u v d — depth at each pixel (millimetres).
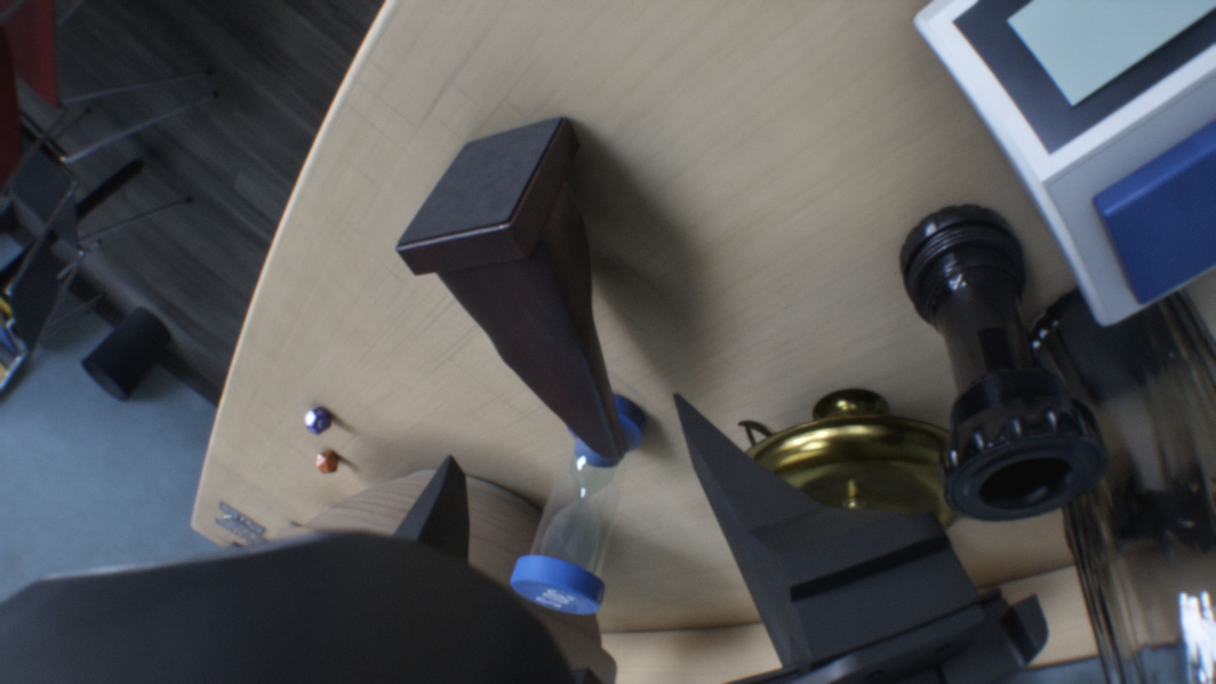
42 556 1754
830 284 201
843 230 183
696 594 472
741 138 170
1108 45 83
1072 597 289
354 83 187
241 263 1802
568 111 178
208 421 2592
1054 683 277
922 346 210
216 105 1302
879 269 190
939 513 198
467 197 161
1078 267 113
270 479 574
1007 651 74
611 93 170
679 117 170
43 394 2009
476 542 322
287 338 332
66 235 1180
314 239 256
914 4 125
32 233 2157
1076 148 95
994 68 105
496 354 285
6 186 721
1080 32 87
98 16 1132
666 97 167
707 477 129
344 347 320
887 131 154
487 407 324
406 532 132
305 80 1193
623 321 244
